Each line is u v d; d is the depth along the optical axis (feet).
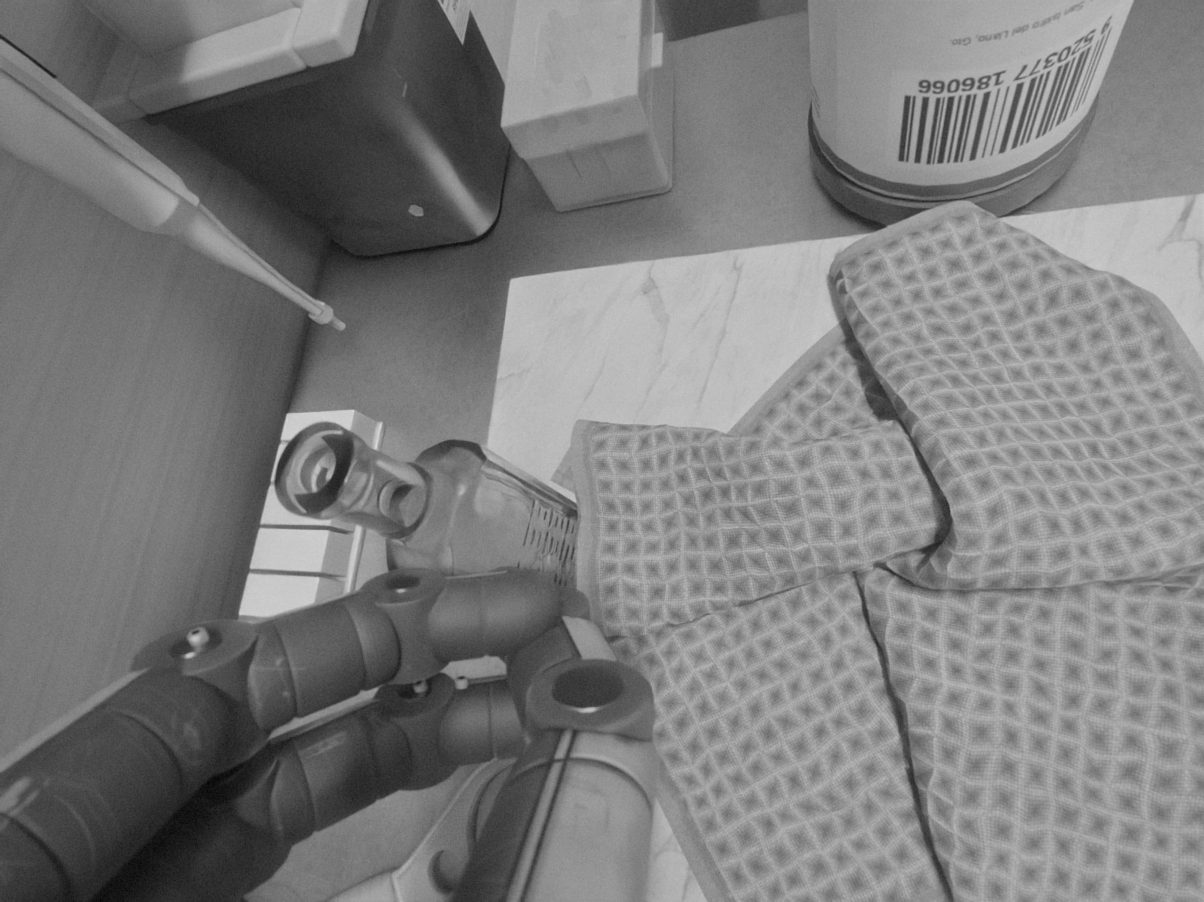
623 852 0.255
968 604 0.715
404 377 1.150
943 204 0.854
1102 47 0.691
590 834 0.251
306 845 0.932
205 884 0.299
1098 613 0.685
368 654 0.365
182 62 0.831
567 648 0.384
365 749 0.378
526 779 0.280
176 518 1.043
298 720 1.002
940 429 0.700
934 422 0.707
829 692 0.756
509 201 1.202
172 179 0.787
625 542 0.839
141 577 0.987
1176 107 0.857
